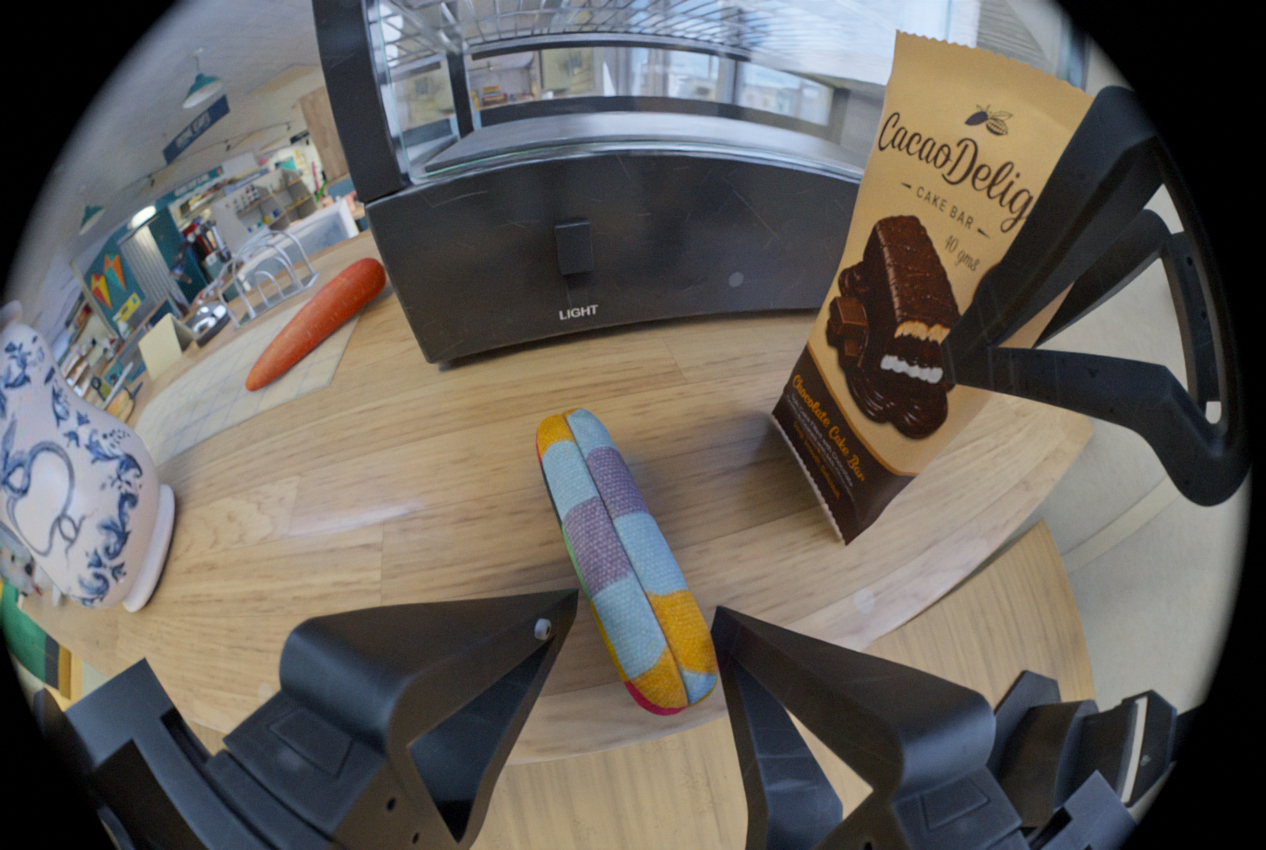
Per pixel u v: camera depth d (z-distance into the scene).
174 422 0.197
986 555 0.122
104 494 0.058
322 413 0.184
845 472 0.120
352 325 0.240
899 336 0.078
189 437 0.181
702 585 0.128
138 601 0.082
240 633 0.103
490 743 0.053
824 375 0.117
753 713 0.063
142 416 0.219
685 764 0.182
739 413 0.175
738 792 0.167
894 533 0.134
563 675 0.110
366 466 0.160
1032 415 0.181
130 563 0.076
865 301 0.088
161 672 0.071
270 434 0.176
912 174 0.051
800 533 0.138
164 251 1.415
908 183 0.054
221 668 0.089
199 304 0.264
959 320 0.053
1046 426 0.174
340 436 0.172
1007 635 0.191
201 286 2.116
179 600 0.103
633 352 0.201
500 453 0.163
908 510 0.140
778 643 0.061
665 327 0.215
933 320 0.065
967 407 0.064
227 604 0.110
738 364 0.196
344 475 0.157
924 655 0.203
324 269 0.343
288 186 2.398
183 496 0.146
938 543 0.129
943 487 0.146
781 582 0.127
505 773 0.178
